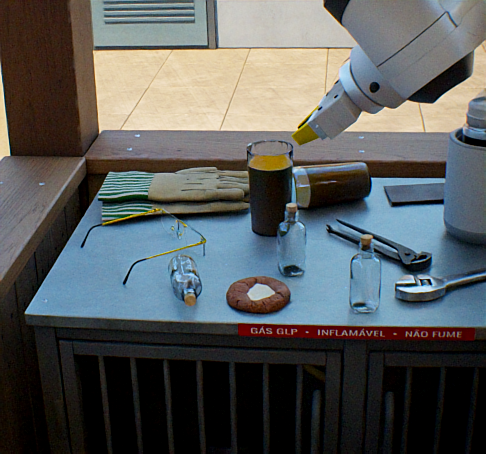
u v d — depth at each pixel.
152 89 5.718
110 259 1.444
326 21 6.335
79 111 1.787
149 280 1.376
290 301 1.296
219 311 1.282
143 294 1.338
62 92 1.773
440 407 1.279
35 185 1.681
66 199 1.679
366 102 1.149
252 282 1.323
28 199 1.623
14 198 1.630
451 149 1.406
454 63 0.995
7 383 1.436
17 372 1.482
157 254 1.452
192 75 5.948
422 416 1.817
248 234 1.501
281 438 1.885
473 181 1.381
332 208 1.574
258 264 1.404
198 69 6.069
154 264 1.422
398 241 1.445
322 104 1.181
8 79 1.783
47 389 1.364
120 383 1.780
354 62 1.139
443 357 1.245
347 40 6.352
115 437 1.741
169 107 5.375
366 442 1.308
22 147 1.823
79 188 1.831
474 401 1.268
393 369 1.793
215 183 1.610
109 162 1.794
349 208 1.570
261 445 1.898
